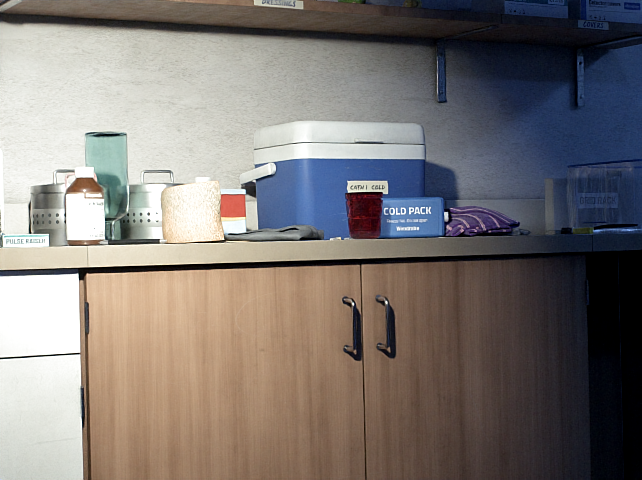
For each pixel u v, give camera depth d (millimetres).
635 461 3928
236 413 2766
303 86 3517
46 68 3193
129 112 3289
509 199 3800
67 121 3215
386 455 2934
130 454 2657
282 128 3187
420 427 2976
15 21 3159
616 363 3966
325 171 3146
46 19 3195
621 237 3227
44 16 3192
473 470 3041
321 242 2842
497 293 3079
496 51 3809
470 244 3021
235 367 2767
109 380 2639
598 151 3977
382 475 2928
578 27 3584
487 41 3774
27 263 2545
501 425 3079
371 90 3613
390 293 2944
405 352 2960
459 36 3626
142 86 3306
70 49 3221
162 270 2694
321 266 2865
